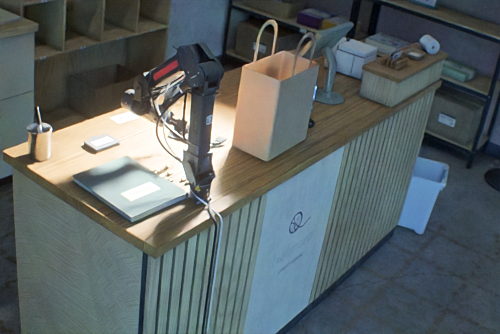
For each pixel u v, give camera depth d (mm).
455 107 4459
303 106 2263
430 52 3066
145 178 1939
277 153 2223
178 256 1824
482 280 3341
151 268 1735
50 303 2101
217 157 2162
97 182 1881
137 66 4541
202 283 2008
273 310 2554
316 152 2293
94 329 1984
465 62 4655
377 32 5007
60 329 2115
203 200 1883
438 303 3127
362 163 2738
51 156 2017
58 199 1888
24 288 2180
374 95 2787
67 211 1878
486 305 3155
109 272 1841
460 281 3310
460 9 4560
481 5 4459
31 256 2084
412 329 2935
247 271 2235
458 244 3621
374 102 2786
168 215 1826
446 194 4122
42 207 1954
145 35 4410
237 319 2305
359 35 4994
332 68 2680
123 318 1870
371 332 2886
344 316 2962
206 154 1860
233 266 2124
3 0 3341
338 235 2844
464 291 3238
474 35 4199
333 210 2665
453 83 4387
